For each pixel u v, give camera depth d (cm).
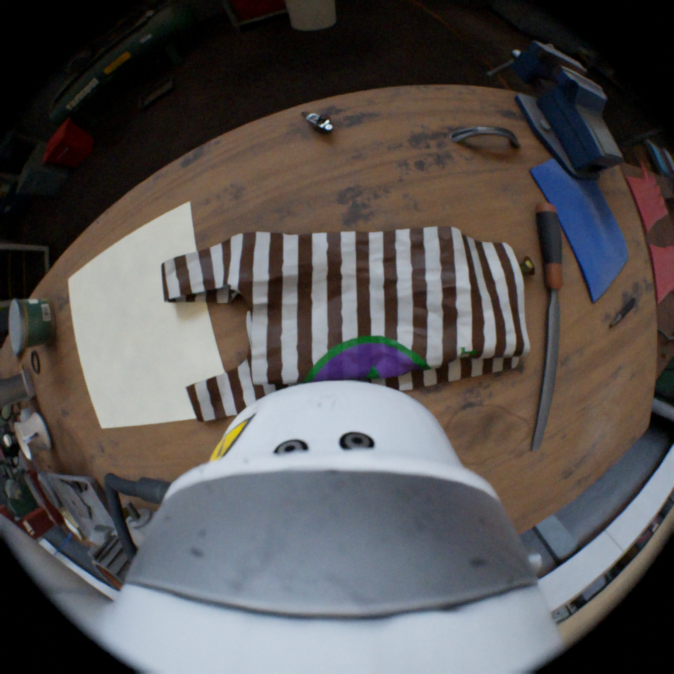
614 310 26.7
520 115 23.8
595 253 25.1
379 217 27.2
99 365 30.7
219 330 29.3
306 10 70.6
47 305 28.5
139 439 31.9
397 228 27.2
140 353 30.0
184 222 27.8
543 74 16.3
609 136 14.2
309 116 24.9
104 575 17.4
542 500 30.9
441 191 26.4
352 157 26.4
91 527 37.6
